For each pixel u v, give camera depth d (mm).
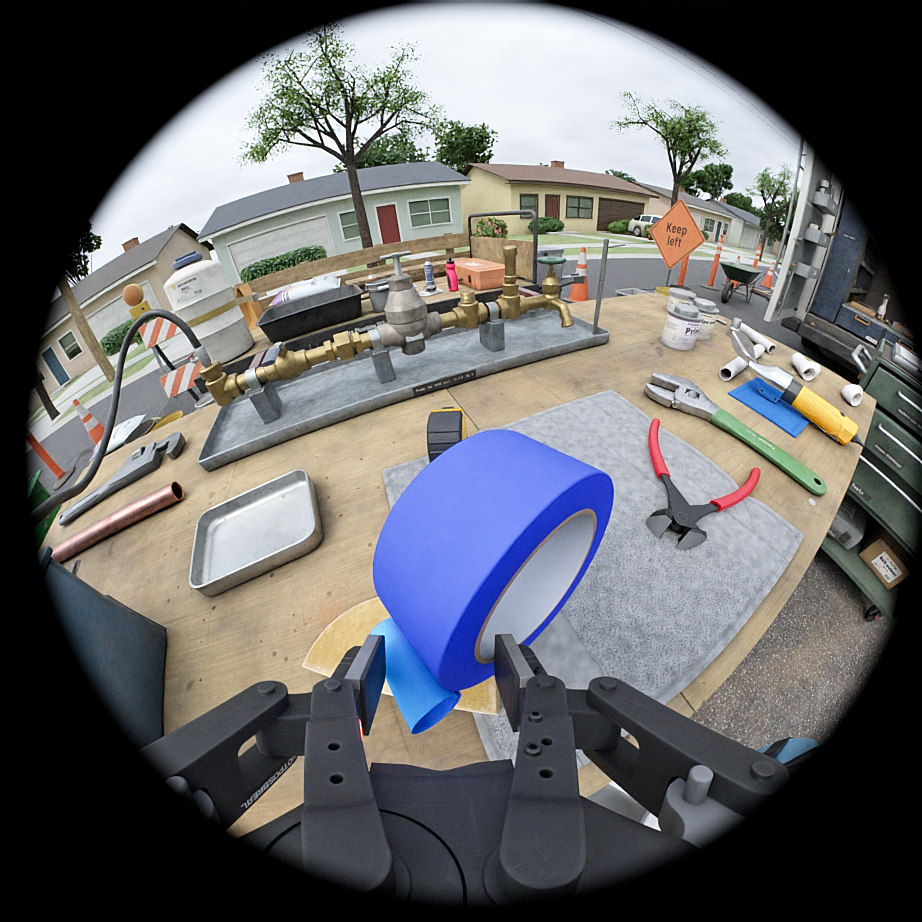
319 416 399
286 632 205
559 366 499
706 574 210
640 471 302
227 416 468
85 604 113
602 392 421
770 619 173
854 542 722
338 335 432
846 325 1682
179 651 181
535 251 1855
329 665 165
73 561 235
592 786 122
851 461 276
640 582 215
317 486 328
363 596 230
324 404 459
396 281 408
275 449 388
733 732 570
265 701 56
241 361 1457
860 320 1516
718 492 269
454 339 614
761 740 519
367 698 78
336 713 58
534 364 509
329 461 359
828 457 288
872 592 603
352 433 399
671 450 322
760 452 304
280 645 197
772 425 347
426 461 340
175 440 401
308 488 294
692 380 446
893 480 512
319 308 1531
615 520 261
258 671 179
